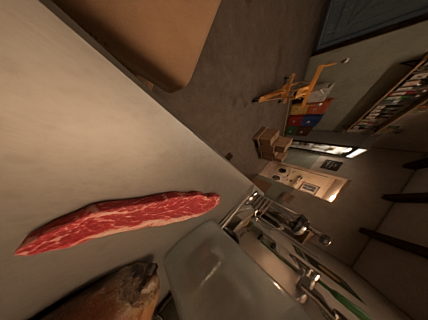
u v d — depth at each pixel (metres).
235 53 0.853
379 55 1.382
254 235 1.149
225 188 0.154
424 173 1.953
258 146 2.295
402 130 2.015
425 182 1.838
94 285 0.074
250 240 0.504
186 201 0.084
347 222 2.205
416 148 2.195
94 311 0.062
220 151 1.458
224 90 0.971
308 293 0.242
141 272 0.092
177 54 0.172
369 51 1.390
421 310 1.076
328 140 2.677
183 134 0.060
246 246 0.435
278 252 1.036
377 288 1.451
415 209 1.696
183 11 0.150
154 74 0.204
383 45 1.304
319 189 4.501
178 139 0.060
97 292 0.068
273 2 0.836
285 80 1.596
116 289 0.073
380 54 1.372
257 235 1.191
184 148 0.066
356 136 2.435
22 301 0.051
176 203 0.076
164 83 0.228
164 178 0.068
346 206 2.330
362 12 1.290
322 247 2.191
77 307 0.061
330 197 3.475
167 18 0.144
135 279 0.085
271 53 1.113
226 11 0.667
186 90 0.758
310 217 2.514
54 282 0.056
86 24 0.134
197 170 0.087
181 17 0.152
